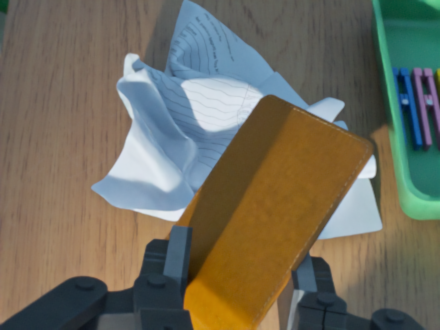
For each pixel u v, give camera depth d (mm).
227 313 237
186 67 579
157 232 554
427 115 609
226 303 238
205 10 605
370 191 571
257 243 241
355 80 627
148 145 509
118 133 592
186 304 254
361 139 233
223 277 244
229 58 606
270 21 653
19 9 649
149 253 237
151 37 639
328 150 239
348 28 654
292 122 254
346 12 663
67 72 618
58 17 646
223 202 258
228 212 255
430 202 520
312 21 656
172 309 188
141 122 510
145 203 535
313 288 219
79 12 649
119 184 540
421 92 608
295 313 219
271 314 528
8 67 619
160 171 516
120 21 646
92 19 646
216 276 246
